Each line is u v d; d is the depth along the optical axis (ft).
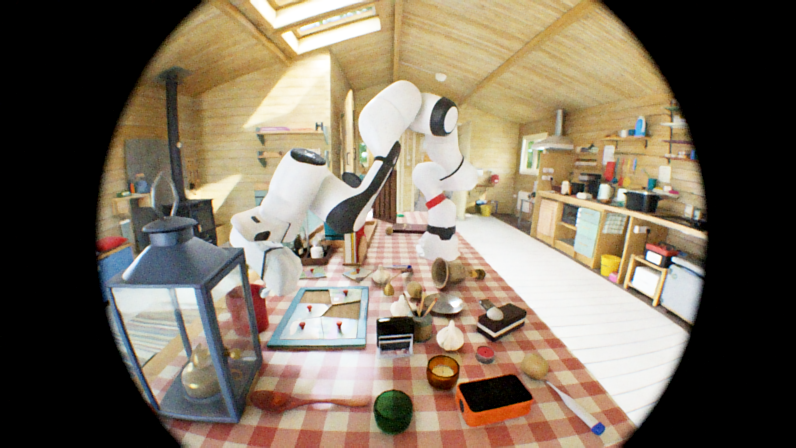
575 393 1.409
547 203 13.062
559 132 13.849
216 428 1.135
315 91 11.177
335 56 11.913
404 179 20.235
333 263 3.358
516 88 13.114
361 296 2.482
